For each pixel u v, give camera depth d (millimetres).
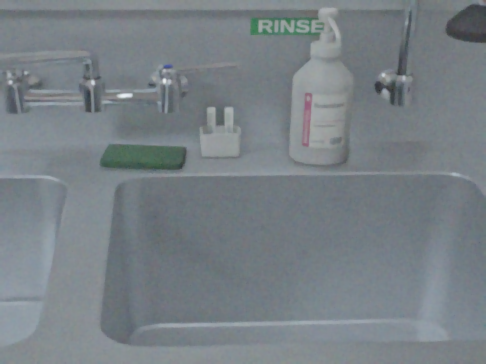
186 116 1460
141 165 1388
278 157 1437
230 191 1389
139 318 1475
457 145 1493
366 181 1395
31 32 1377
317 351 973
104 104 1373
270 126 1477
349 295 1492
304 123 1380
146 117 1457
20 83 1344
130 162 1386
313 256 1452
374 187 1401
